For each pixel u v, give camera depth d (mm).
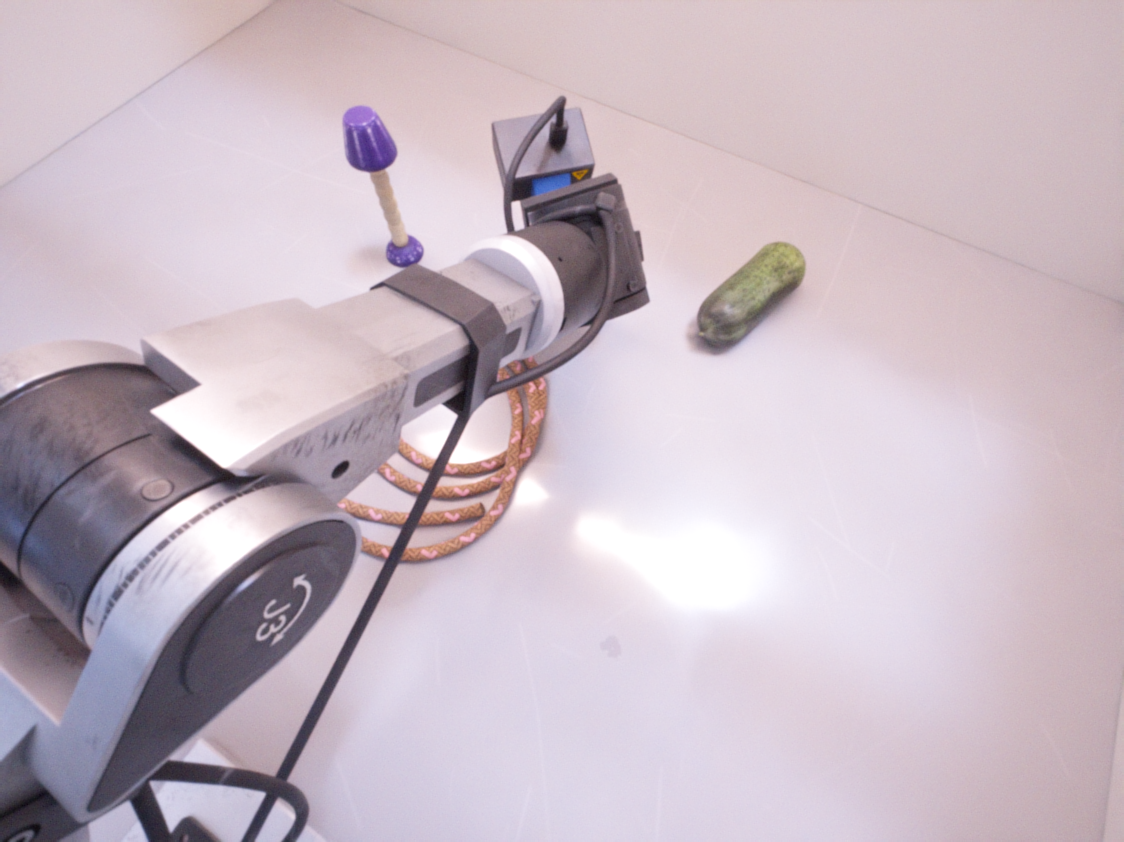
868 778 396
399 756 399
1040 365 551
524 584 453
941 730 409
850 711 414
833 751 403
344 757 399
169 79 739
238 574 119
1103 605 450
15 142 640
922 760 401
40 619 137
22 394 135
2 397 131
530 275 237
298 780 392
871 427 519
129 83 710
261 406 140
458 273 231
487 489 482
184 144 683
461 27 743
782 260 541
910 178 597
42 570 121
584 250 269
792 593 452
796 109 602
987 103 510
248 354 153
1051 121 496
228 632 125
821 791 392
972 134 535
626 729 408
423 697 416
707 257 610
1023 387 540
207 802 376
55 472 125
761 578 457
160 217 629
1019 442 514
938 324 572
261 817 226
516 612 444
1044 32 453
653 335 563
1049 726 411
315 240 616
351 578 454
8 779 120
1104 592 454
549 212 296
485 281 233
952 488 493
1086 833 382
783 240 622
